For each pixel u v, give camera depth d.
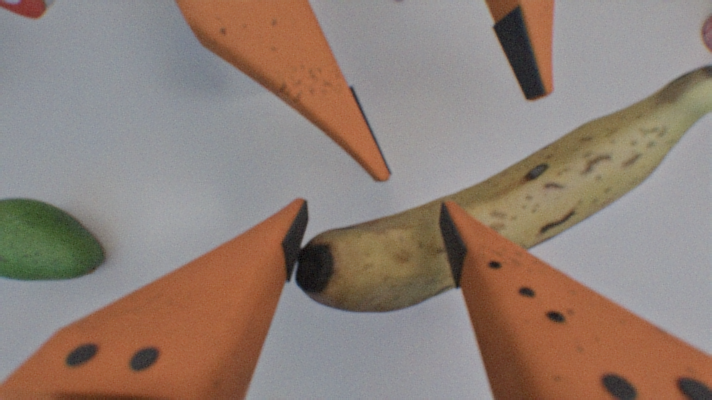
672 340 0.057
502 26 0.121
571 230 0.238
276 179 0.271
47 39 0.349
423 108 0.283
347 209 0.257
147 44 0.335
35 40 0.350
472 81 0.288
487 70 0.291
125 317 0.063
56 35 0.350
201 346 0.057
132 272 0.253
